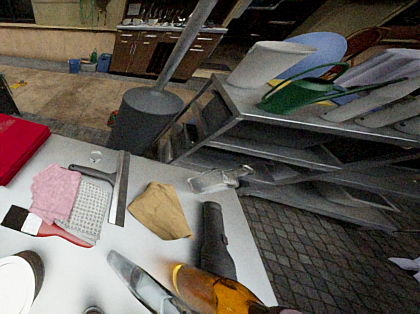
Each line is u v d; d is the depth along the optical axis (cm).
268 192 99.2
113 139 122.9
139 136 99.1
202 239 27.2
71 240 26.3
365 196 89.6
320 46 87.7
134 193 33.7
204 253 24.2
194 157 98.5
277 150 70.8
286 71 98.5
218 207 28.6
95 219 27.6
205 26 210.1
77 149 43.8
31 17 444.8
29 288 17.9
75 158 41.3
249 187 92.7
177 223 23.8
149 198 29.2
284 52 55.0
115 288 22.8
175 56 66.2
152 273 24.0
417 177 70.4
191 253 25.7
